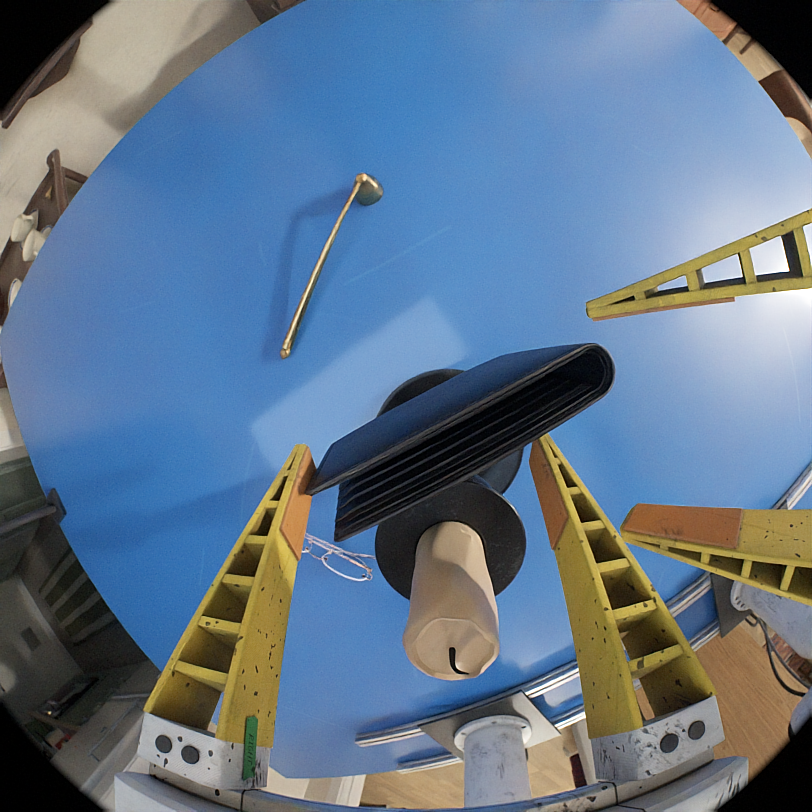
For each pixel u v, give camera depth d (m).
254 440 0.415
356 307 0.386
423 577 0.121
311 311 0.391
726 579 0.353
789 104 0.376
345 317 0.388
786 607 0.238
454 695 0.440
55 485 0.479
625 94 0.312
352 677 0.451
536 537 0.398
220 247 0.391
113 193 0.397
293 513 0.104
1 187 0.430
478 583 0.116
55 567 1.658
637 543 0.090
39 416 0.465
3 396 0.701
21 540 1.381
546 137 0.338
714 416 0.358
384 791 1.616
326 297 0.387
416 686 0.443
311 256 0.383
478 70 0.331
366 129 0.357
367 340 0.389
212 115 0.368
